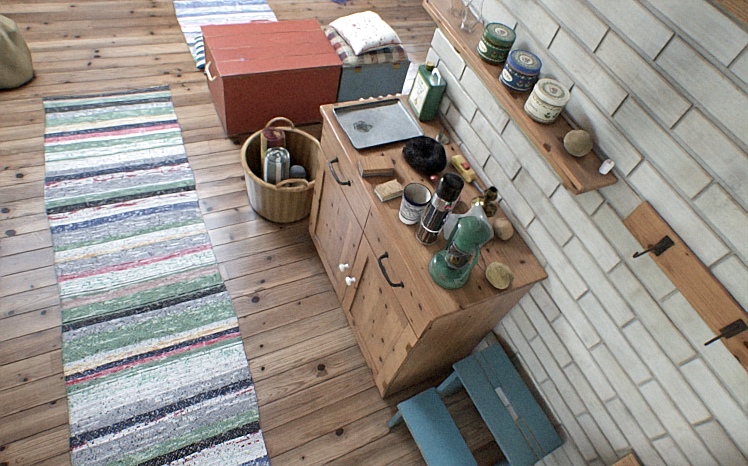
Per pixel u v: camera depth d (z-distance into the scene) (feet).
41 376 5.481
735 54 2.779
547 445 4.814
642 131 3.408
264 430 5.671
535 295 4.871
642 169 3.477
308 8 11.143
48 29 8.815
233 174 7.805
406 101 5.704
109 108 8.013
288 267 7.025
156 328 6.069
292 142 7.542
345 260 5.969
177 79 8.803
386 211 4.635
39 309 5.912
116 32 9.181
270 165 6.573
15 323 5.748
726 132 2.937
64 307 5.968
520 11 4.150
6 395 5.295
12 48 7.422
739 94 2.806
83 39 8.866
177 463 5.266
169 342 6.004
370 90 8.956
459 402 6.405
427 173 5.019
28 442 5.090
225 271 6.761
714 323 3.216
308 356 6.313
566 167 3.539
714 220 3.106
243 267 6.861
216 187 7.577
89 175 7.165
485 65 4.102
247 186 7.138
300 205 7.130
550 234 4.503
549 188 4.345
